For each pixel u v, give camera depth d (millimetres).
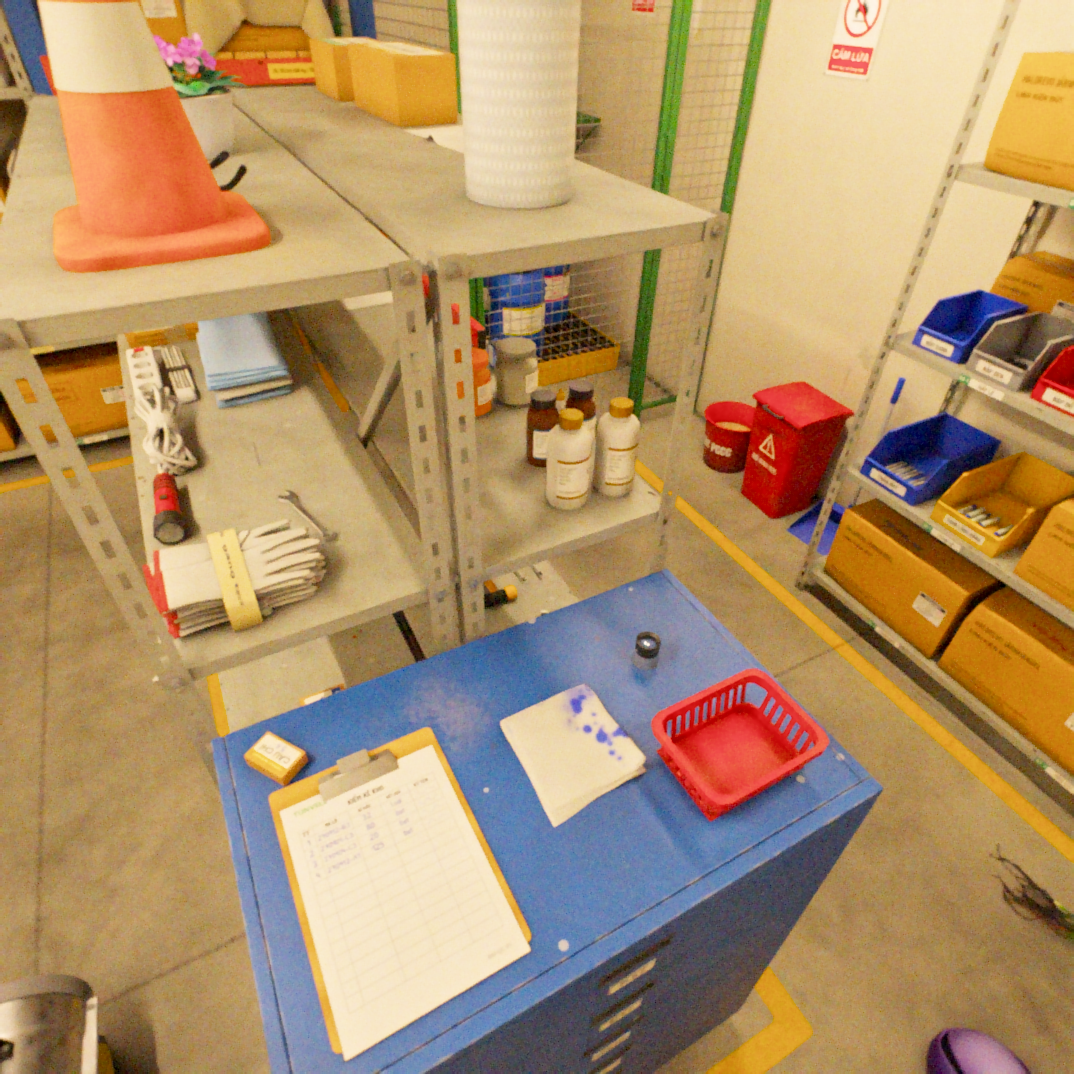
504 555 1119
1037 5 1884
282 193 968
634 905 801
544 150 890
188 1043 1505
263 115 1466
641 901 805
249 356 1520
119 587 804
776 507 2957
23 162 1083
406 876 817
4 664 2302
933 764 2079
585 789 908
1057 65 1486
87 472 712
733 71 2857
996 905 1764
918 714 2219
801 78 2587
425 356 820
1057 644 1910
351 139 1281
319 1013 712
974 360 1827
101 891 1747
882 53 2294
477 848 845
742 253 3106
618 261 3974
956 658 2147
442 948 758
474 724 989
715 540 2883
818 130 2587
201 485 1252
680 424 1141
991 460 2206
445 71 1371
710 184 3158
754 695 1039
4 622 2447
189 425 1414
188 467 1273
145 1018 1539
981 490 2142
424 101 1383
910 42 2205
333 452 1346
